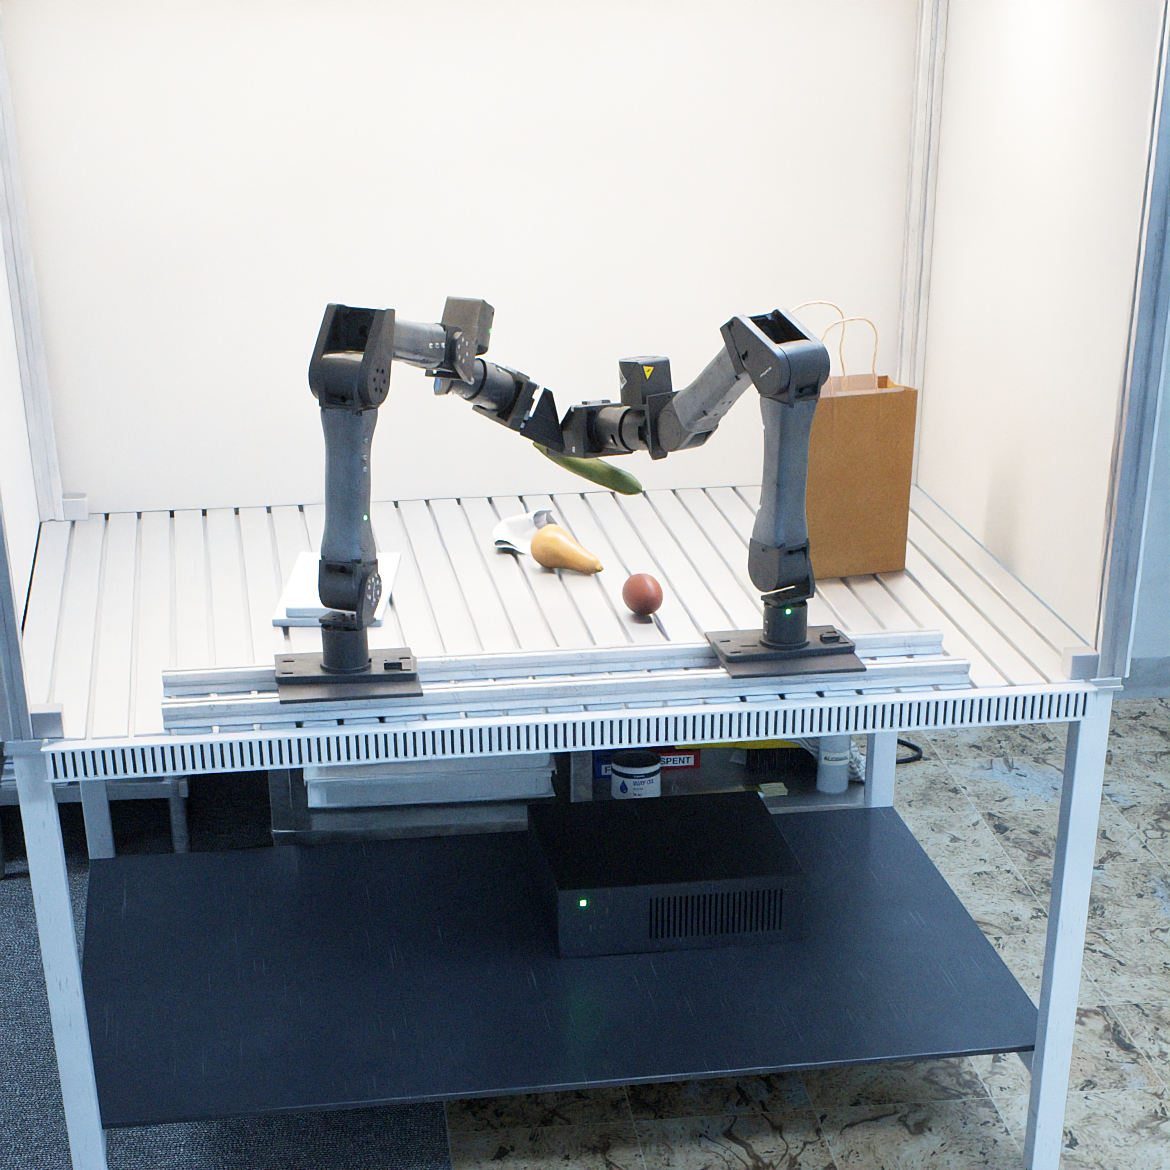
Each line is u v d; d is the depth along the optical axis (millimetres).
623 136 3683
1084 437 3222
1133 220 2985
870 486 3487
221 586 3488
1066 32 3156
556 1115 3768
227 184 3613
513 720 3001
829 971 3712
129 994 3626
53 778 2918
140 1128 3723
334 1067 3423
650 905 3725
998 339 3540
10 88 3477
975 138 3563
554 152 3676
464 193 3683
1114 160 3029
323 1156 3650
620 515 3844
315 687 2991
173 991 3636
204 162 3591
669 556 3639
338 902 3931
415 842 4157
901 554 3565
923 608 3415
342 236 3683
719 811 3974
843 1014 3582
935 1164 3641
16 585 3293
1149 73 2894
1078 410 3235
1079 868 3305
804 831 4212
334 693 2972
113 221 3610
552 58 3605
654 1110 3784
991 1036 3521
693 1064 3438
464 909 3910
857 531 3518
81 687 3092
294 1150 3666
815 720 3069
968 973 3709
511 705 3024
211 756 2944
